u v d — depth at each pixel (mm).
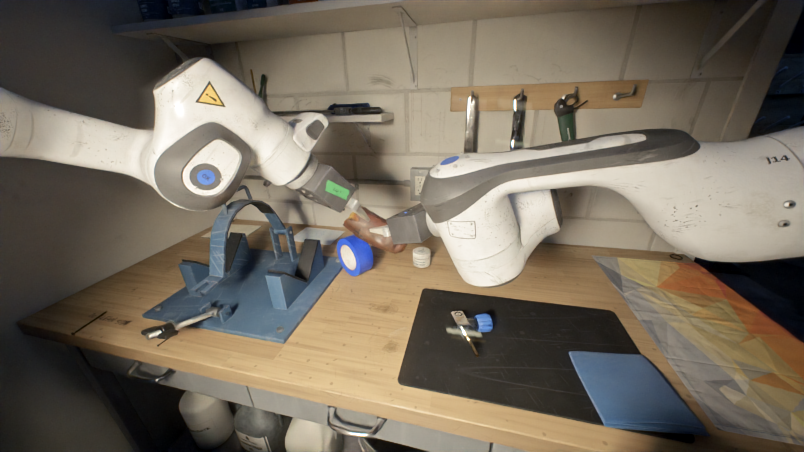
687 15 721
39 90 749
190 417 977
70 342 692
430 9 713
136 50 955
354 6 674
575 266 880
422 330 650
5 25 688
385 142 1028
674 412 460
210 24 783
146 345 639
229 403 1218
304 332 661
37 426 789
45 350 794
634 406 472
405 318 693
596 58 796
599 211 948
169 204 1095
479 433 472
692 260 891
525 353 584
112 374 874
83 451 892
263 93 1064
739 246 244
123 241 957
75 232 838
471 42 852
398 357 589
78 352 793
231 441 1081
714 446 426
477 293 773
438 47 876
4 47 689
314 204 1202
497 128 925
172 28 811
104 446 945
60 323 713
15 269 730
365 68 947
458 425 477
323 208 1198
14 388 743
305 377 553
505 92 861
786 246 231
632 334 627
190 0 825
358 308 732
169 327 572
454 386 522
